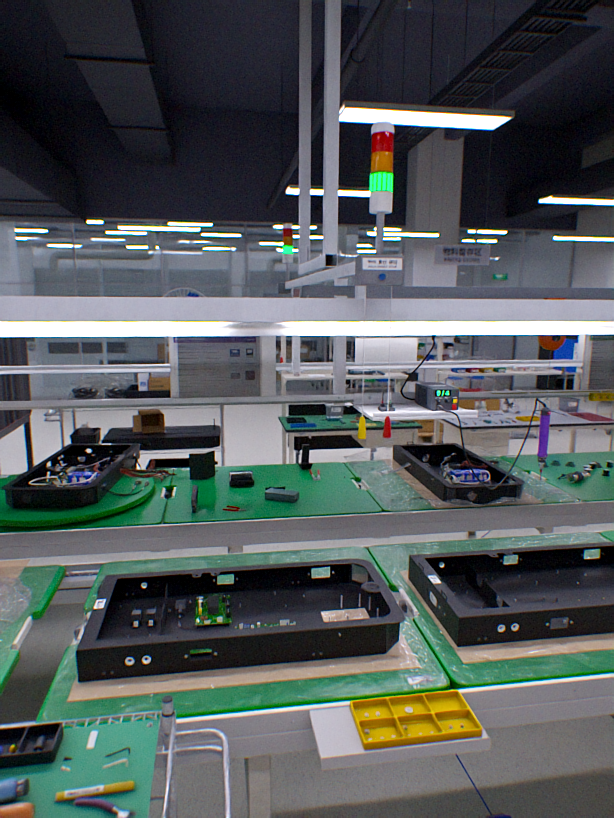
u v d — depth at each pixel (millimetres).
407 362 3364
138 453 3727
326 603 2015
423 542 2550
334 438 5703
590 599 2050
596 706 1653
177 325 1723
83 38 5560
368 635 1706
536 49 4110
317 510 2942
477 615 1756
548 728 2541
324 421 5190
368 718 1471
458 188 11064
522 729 2534
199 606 1952
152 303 1607
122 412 9906
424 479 3326
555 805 2149
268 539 2845
